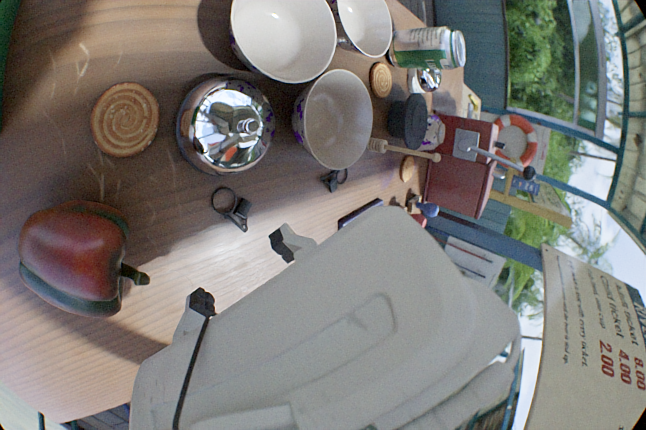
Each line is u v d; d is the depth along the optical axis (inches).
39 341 2.88
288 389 2.38
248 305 3.70
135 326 6.25
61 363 3.55
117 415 29.46
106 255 3.29
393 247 3.09
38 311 3.05
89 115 3.67
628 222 25.56
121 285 4.67
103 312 3.50
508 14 143.31
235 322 3.55
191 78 5.48
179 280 7.34
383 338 2.36
